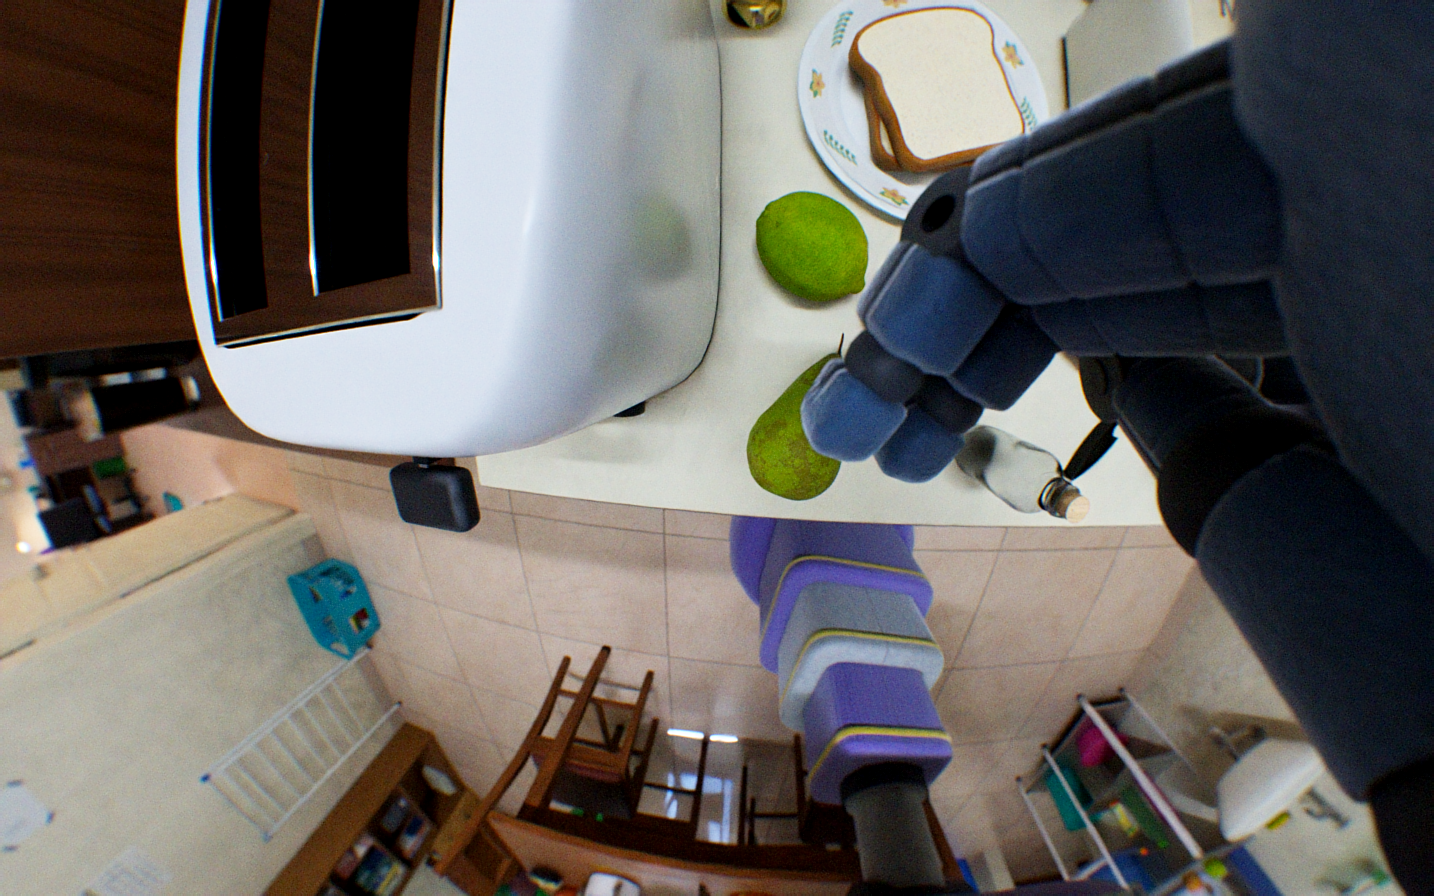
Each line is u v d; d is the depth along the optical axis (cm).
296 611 134.2
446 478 9.9
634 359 9.9
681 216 11.0
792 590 70.7
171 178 8.0
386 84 6.1
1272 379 14.7
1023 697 131.0
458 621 149.8
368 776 150.9
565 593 135.1
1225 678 81.2
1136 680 120.1
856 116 18.8
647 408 25.6
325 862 100.2
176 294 9.4
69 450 133.6
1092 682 126.3
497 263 5.3
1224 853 51.6
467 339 5.7
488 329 5.6
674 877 64.9
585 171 5.6
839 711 46.7
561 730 101.2
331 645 151.6
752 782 162.0
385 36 5.6
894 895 25.7
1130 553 107.4
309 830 109.7
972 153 16.3
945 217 5.3
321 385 6.4
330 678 141.5
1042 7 14.9
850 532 83.5
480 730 178.8
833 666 54.7
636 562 127.0
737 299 23.1
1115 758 117.5
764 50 18.4
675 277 11.3
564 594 135.4
